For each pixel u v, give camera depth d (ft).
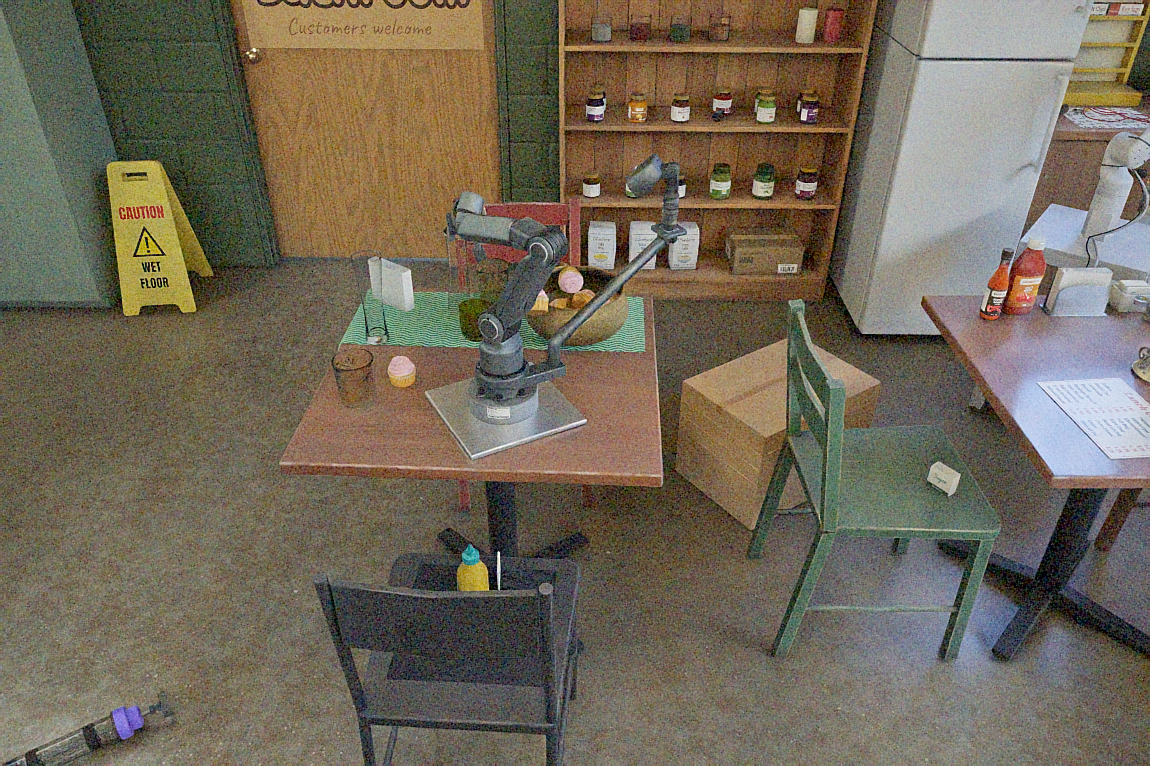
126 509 8.891
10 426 10.057
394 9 11.634
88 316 12.211
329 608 4.521
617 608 7.838
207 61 11.797
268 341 11.676
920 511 6.741
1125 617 7.787
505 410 5.854
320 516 8.822
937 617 7.774
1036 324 7.203
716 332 11.950
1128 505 8.156
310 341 11.683
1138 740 6.761
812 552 6.769
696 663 7.341
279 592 7.971
